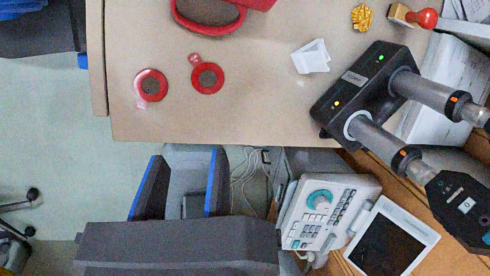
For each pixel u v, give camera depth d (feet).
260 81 0.904
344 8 0.835
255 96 0.930
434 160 1.119
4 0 0.829
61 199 3.563
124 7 0.662
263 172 4.357
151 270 0.323
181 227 0.359
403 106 1.161
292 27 0.828
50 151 3.126
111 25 0.676
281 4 0.778
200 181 3.837
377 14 0.876
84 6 1.939
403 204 1.899
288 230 1.853
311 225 1.845
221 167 0.499
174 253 0.331
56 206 3.601
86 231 0.366
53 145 3.098
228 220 0.360
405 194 1.887
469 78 1.064
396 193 1.983
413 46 0.993
